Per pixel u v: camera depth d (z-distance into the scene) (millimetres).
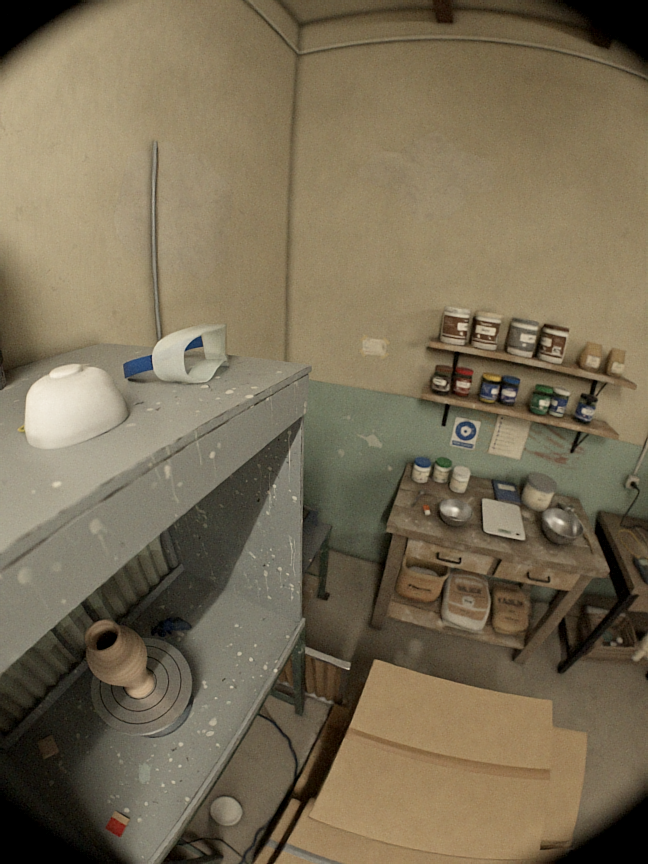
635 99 604
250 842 651
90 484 211
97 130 520
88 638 449
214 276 1120
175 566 975
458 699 738
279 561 773
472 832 379
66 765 377
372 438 1798
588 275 1078
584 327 1170
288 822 619
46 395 245
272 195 1304
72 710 507
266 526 737
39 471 217
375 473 1878
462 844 354
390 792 511
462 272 1304
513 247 1172
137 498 248
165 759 469
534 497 1360
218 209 1028
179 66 615
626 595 999
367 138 1191
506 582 1817
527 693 1221
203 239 1009
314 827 538
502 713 675
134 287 814
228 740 540
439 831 399
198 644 766
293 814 647
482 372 1441
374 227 1366
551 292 1178
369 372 1663
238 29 707
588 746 860
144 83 556
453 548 1258
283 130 1213
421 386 1586
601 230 975
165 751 487
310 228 1474
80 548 197
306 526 1623
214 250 1077
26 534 156
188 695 551
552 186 990
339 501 2061
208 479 340
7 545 143
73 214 569
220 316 1212
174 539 944
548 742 558
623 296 1039
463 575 1728
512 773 503
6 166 369
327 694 1183
